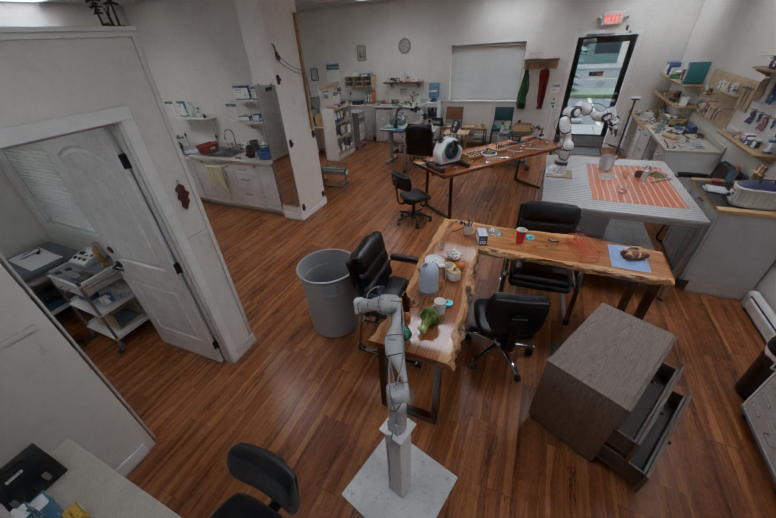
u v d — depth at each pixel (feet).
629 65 21.208
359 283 8.744
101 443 6.757
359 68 28.414
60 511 4.610
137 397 9.032
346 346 10.065
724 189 10.349
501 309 7.224
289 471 4.485
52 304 11.195
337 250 10.353
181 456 7.638
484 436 7.580
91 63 5.428
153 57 18.147
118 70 5.786
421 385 8.784
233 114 17.941
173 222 7.200
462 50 24.821
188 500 6.880
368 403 8.448
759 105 11.836
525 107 24.865
